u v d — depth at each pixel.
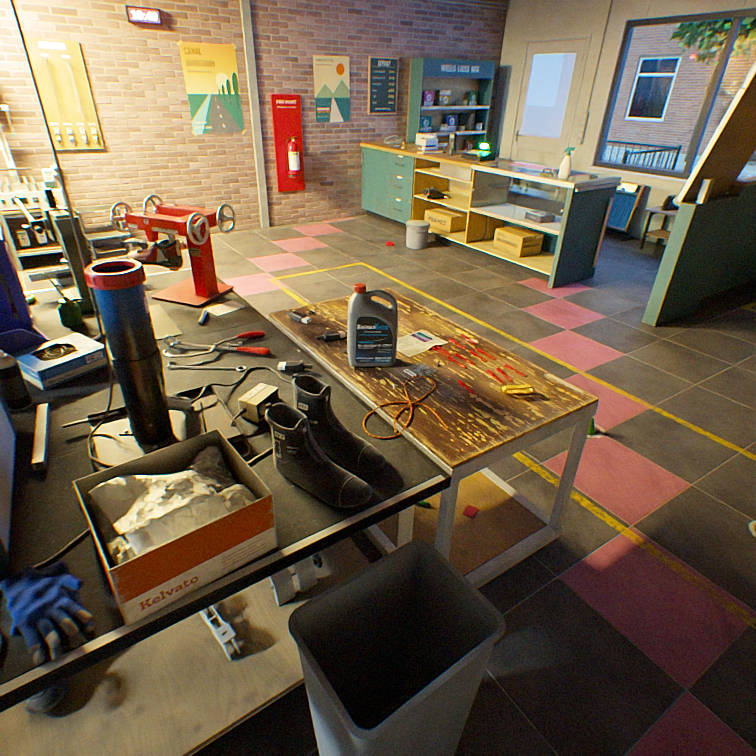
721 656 1.777
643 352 3.763
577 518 2.304
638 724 1.581
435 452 1.433
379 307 1.745
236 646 1.536
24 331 1.767
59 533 1.162
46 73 4.813
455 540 1.927
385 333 1.764
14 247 4.803
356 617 1.322
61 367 1.695
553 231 4.766
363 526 1.234
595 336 3.984
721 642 1.820
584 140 6.821
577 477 2.544
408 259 5.601
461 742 1.521
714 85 5.536
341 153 6.784
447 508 1.466
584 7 6.400
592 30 6.388
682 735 1.561
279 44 5.815
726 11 5.308
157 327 2.103
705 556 2.144
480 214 5.709
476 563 1.839
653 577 2.043
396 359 1.901
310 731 1.535
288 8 5.718
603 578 2.031
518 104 7.513
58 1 4.678
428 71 6.691
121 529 1.012
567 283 5.010
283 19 5.733
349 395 1.693
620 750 1.520
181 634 1.594
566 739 1.538
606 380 3.392
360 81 6.517
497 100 7.799
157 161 5.626
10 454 1.330
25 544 1.135
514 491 2.166
